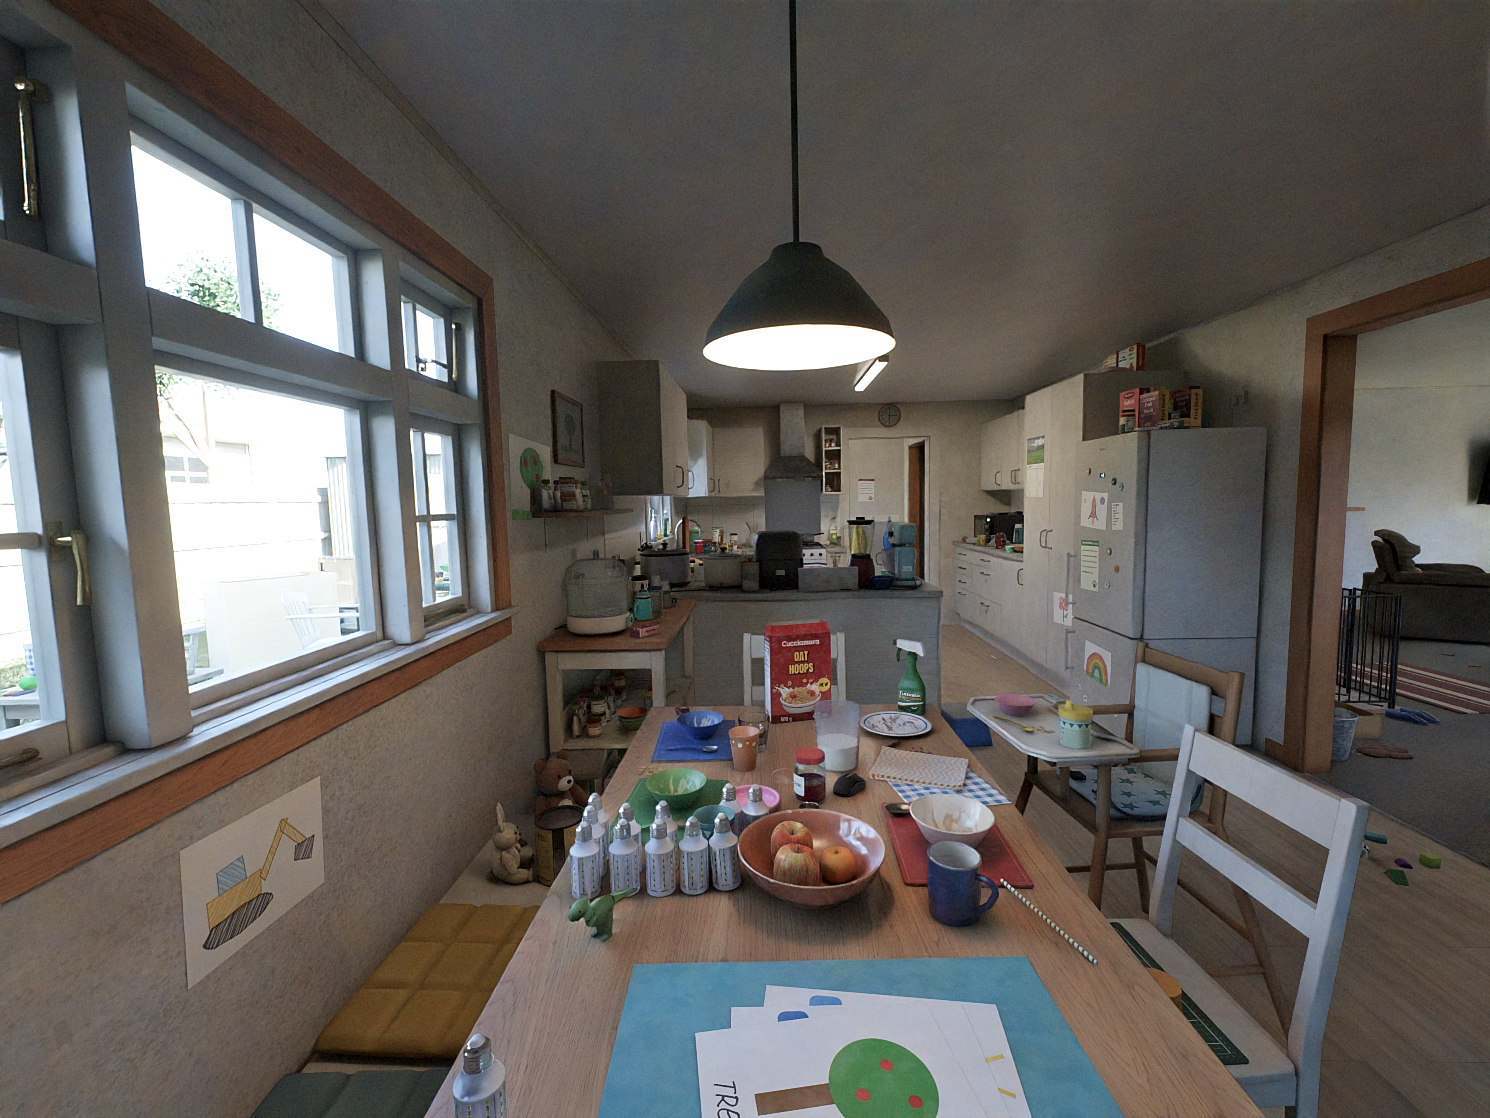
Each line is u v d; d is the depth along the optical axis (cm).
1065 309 350.2
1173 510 335.2
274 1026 112.2
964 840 113.5
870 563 356.3
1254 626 339.2
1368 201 225.7
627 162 188.0
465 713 184.8
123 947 86.5
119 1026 85.7
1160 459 333.1
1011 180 204.4
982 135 178.3
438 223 175.0
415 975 128.6
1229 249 268.0
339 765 130.4
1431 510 672.7
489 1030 81.2
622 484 342.2
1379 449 669.0
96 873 83.2
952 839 113.7
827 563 641.6
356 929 134.7
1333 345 298.3
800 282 104.3
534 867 172.6
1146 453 333.6
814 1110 68.9
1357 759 331.6
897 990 85.8
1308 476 308.9
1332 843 105.6
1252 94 162.7
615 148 180.4
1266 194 218.5
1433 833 259.8
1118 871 239.0
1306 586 311.3
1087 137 180.6
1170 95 162.3
